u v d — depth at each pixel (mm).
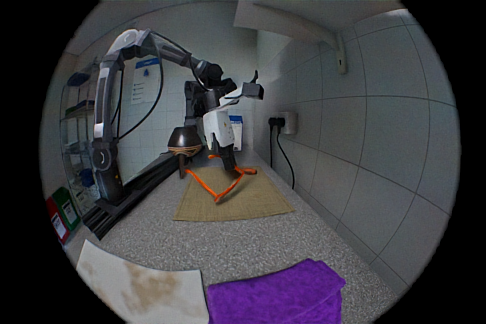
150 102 880
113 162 211
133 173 968
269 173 545
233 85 384
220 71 336
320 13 144
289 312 57
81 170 584
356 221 203
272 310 64
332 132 302
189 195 345
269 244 204
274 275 126
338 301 55
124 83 750
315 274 111
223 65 949
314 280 100
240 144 889
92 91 601
